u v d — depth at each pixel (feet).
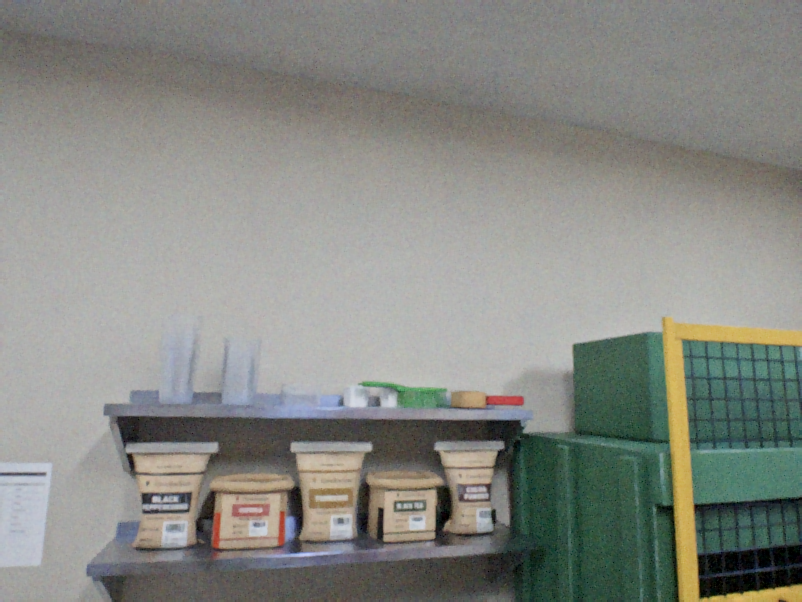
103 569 3.943
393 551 4.559
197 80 5.771
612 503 4.210
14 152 5.126
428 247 6.174
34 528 4.616
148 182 5.434
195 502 4.570
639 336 4.829
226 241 5.547
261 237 5.657
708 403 4.777
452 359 6.006
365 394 5.341
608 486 4.275
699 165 7.602
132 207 5.346
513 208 6.589
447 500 5.699
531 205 6.671
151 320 5.206
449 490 5.362
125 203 5.334
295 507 5.263
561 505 4.743
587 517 4.513
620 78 5.998
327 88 6.185
